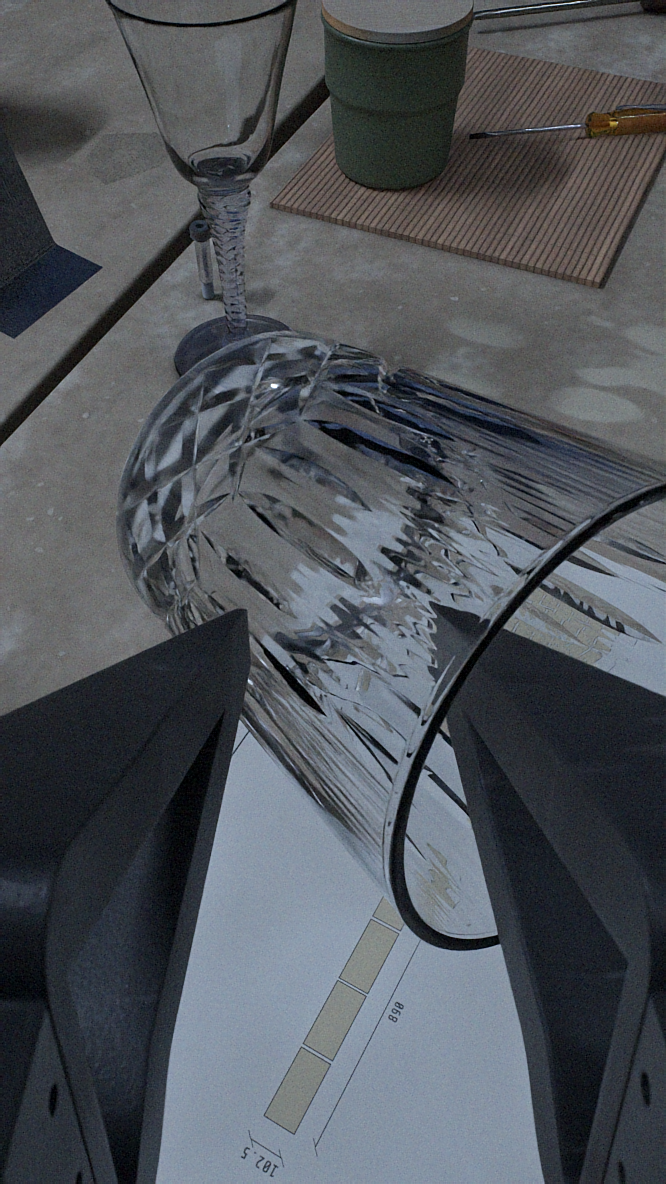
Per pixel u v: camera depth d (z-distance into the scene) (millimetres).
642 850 72
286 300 540
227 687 132
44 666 394
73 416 483
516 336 520
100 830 81
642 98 669
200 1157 288
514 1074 301
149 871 114
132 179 616
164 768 101
